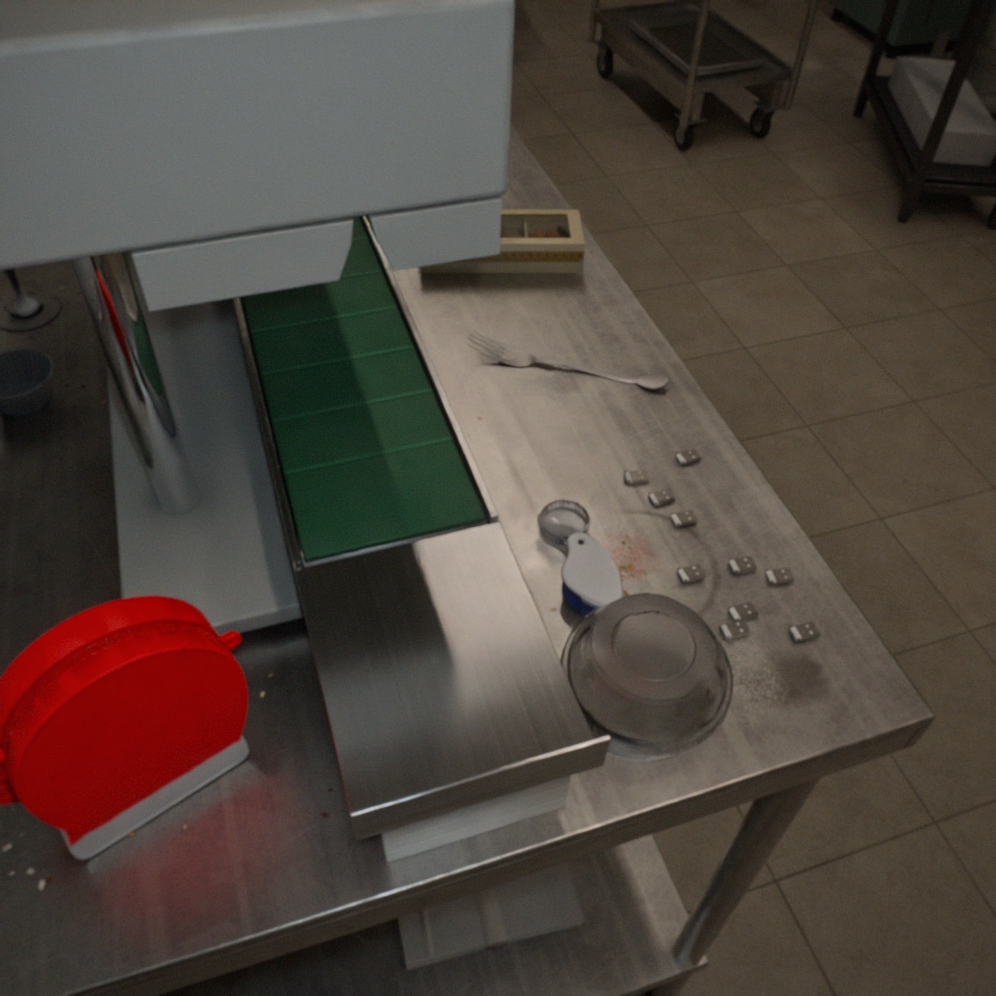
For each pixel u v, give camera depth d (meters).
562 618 0.700
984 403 2.228
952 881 1.442
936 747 1.600
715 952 1.362
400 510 0.670
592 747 0.519
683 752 0.628
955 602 1.816
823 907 1.410
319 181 0.470
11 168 0.416
